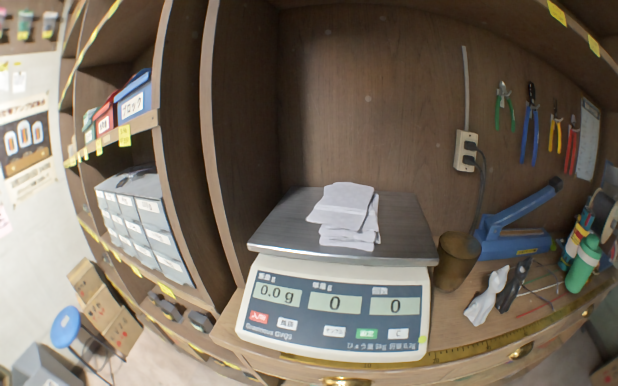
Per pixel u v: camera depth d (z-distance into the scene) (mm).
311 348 225
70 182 465
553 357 335
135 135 552
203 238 301
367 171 476
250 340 242
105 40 178
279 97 442
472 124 386
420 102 396
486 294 239
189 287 341
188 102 237
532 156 364
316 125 455
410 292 261
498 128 353
